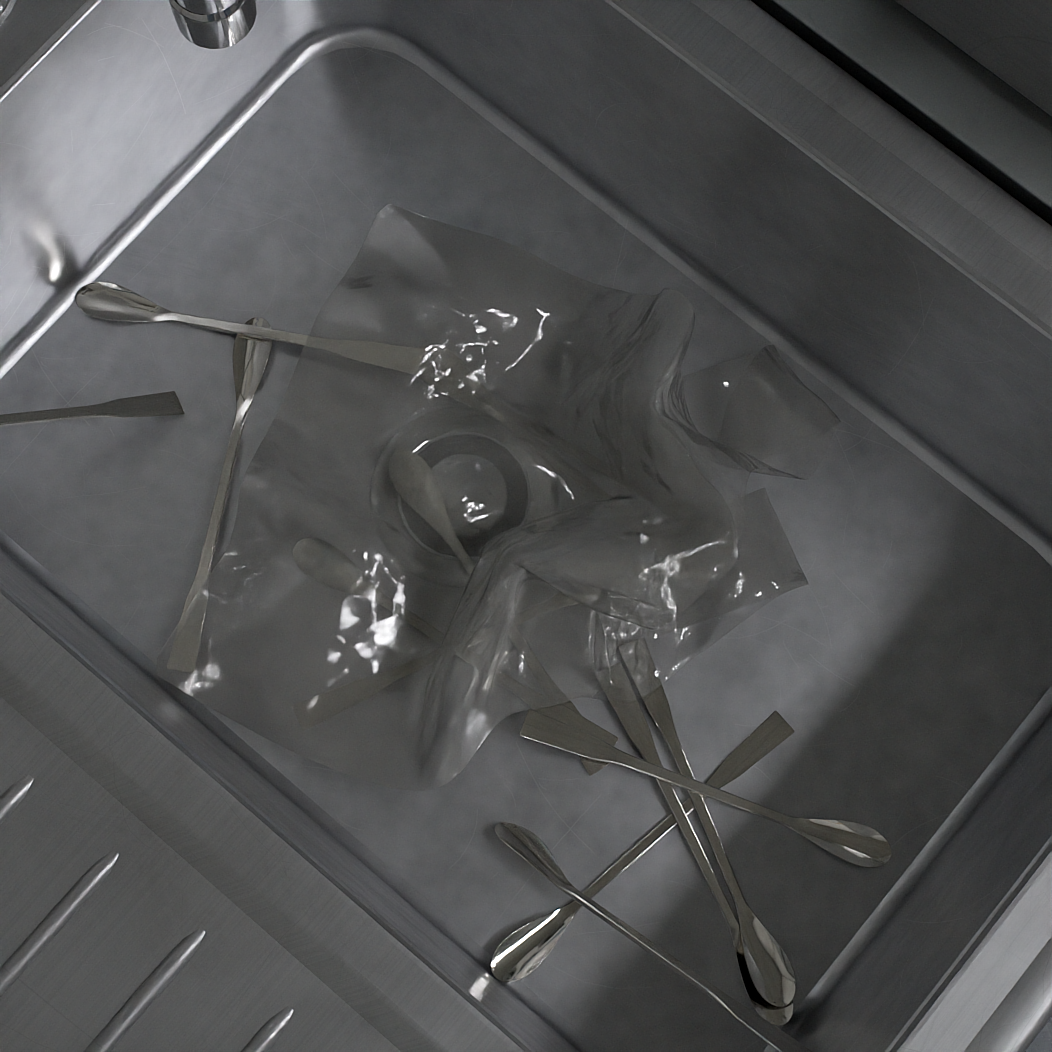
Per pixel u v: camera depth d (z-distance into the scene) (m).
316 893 0.747
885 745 0.924
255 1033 0.741
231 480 0.955
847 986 0.871
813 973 0.899
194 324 0.970
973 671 0.933
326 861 0.775
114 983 0.745
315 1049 0.740
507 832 0.909
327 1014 0.743
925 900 0.862
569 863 0.911
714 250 0.953
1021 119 0.825
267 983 0.745
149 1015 0.742
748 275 0.948
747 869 0.910
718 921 0.905
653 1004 0.895
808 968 0.900
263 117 1.001
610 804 0.917
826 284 0.901
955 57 0.832
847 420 0.963
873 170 0.820
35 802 0.762
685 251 0.975
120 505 0.951
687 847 0.913
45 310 0.971
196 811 0.755
